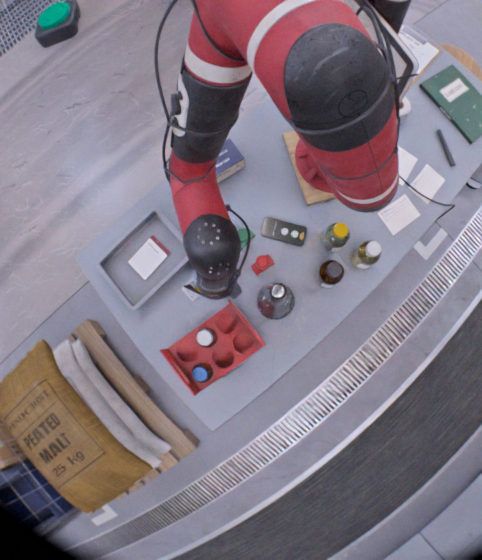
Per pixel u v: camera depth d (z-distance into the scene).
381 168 0.423
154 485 1.366
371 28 0.536
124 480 0.945
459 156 1.070
